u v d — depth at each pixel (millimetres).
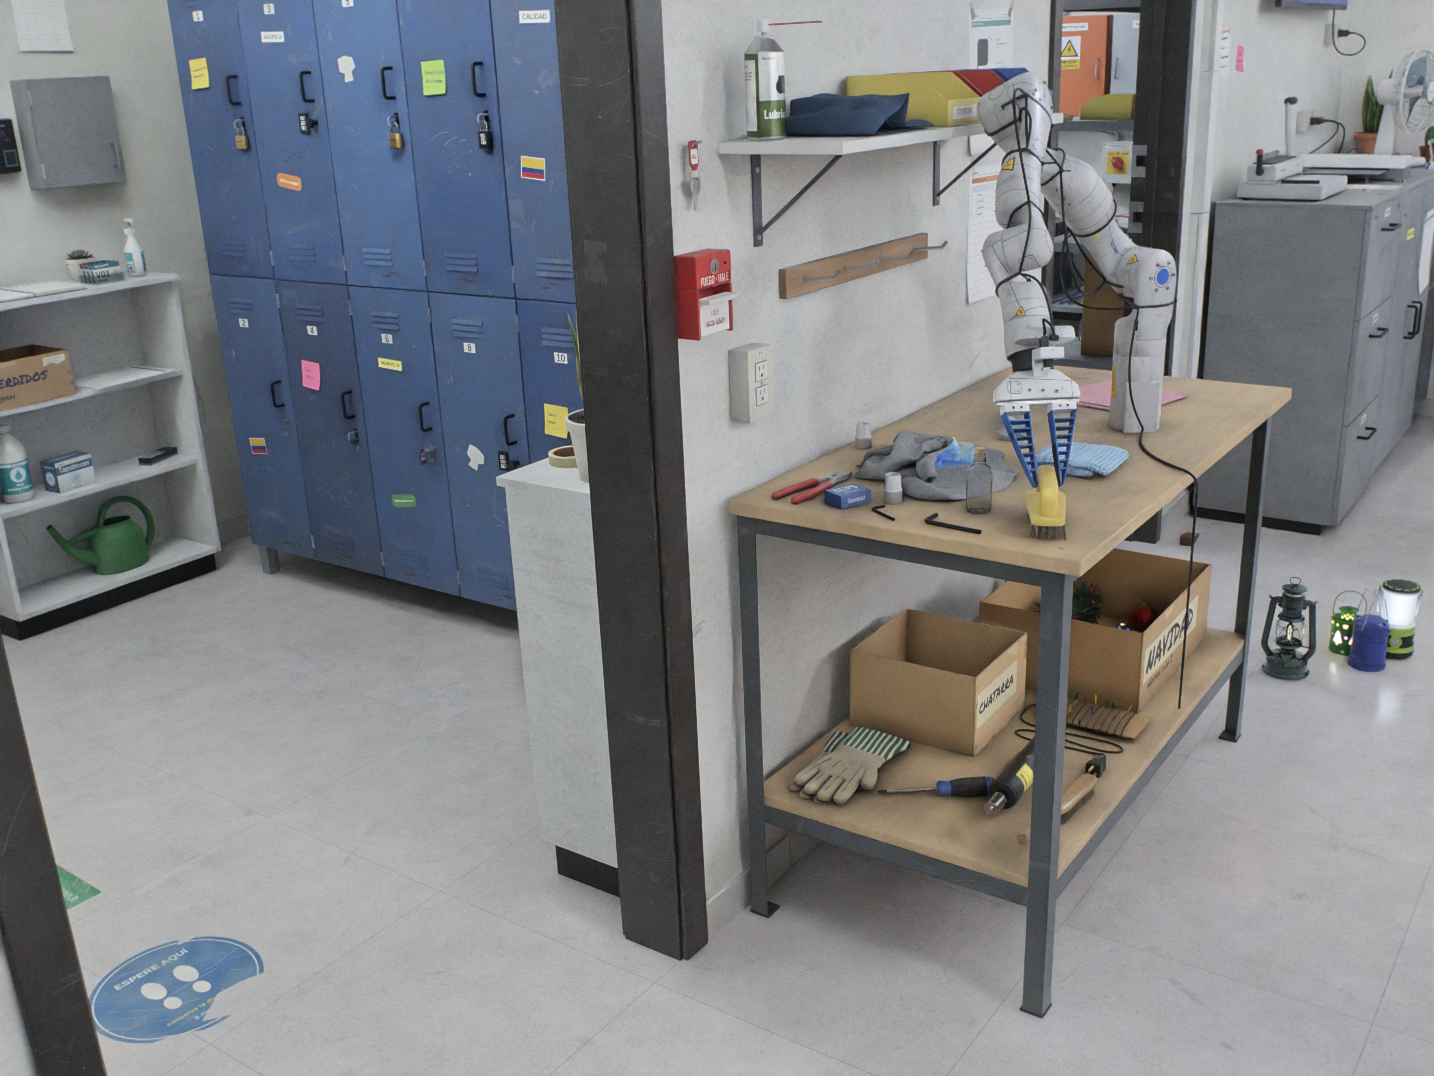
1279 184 4092
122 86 4092
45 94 3816
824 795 2375
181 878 2694
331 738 3245
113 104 3985
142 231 4225
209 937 2503
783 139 2080
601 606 2235
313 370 3868
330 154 3566
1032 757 2414
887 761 2519
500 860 2715
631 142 1924
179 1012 2302
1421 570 3979
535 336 3337
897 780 2452
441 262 3447
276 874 2696
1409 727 3078
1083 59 5853
